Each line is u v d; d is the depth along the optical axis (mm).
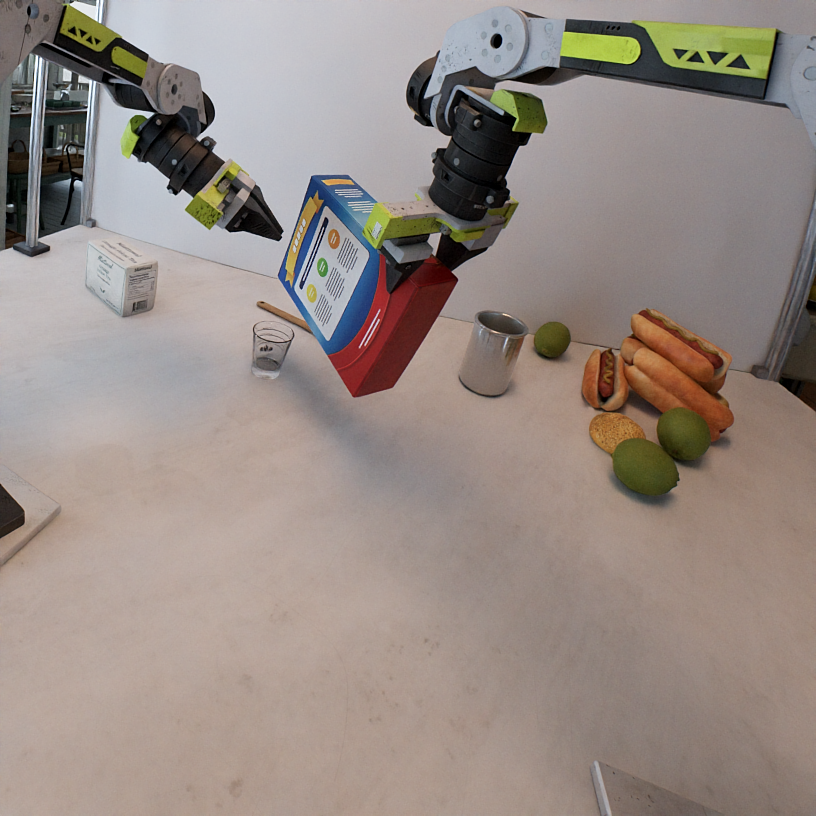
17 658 210
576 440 398
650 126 564
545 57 259
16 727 167
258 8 953
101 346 650
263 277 945
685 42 164
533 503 324
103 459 425
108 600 264
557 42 249
